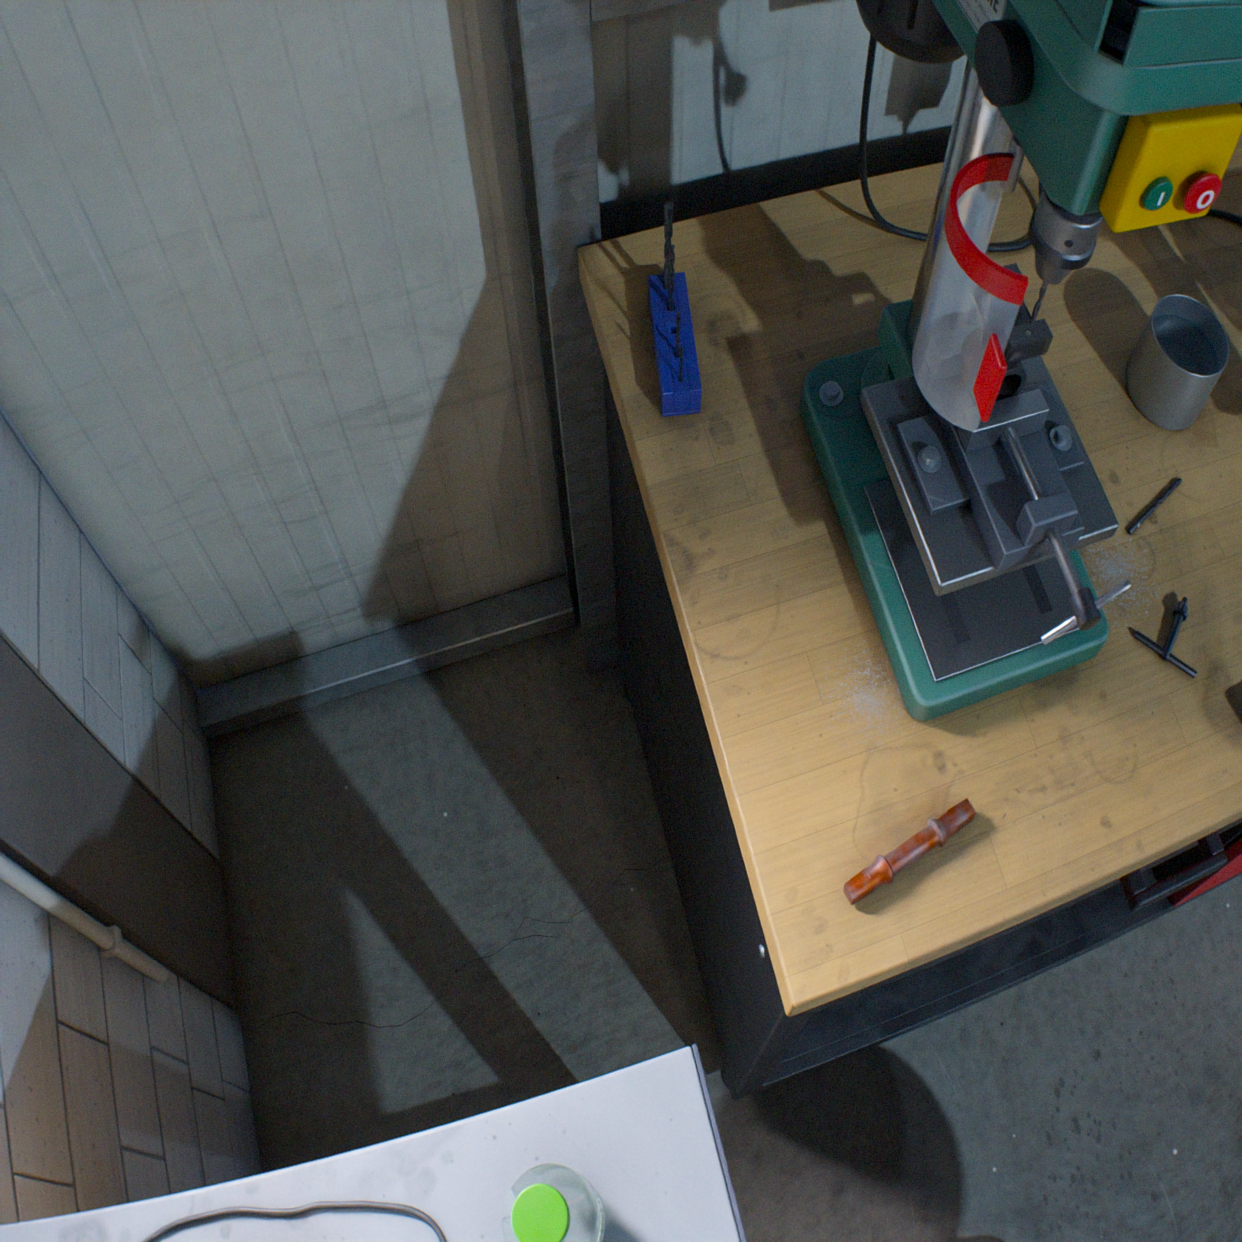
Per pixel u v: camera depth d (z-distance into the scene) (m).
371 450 1.461
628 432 0.998
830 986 0.788
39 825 1.071
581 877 1.703
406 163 1.116
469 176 1.156
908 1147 1.524
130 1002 1.214
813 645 0.898
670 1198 0.732
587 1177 0.739
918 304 0.843
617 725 1.801
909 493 0.810
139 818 1.382
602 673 1.839
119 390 1.225
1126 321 1.029
